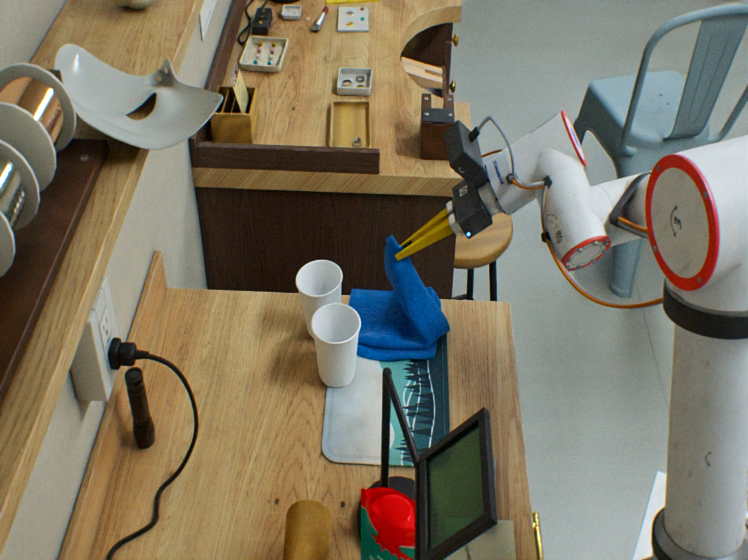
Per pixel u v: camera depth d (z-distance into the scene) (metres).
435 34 2.453
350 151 1.749
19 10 0.964
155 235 1.532
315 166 1.770
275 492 1.273
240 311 1.530
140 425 1.300
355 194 1.814
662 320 2.874
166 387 1.408
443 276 1.919
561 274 3.025
